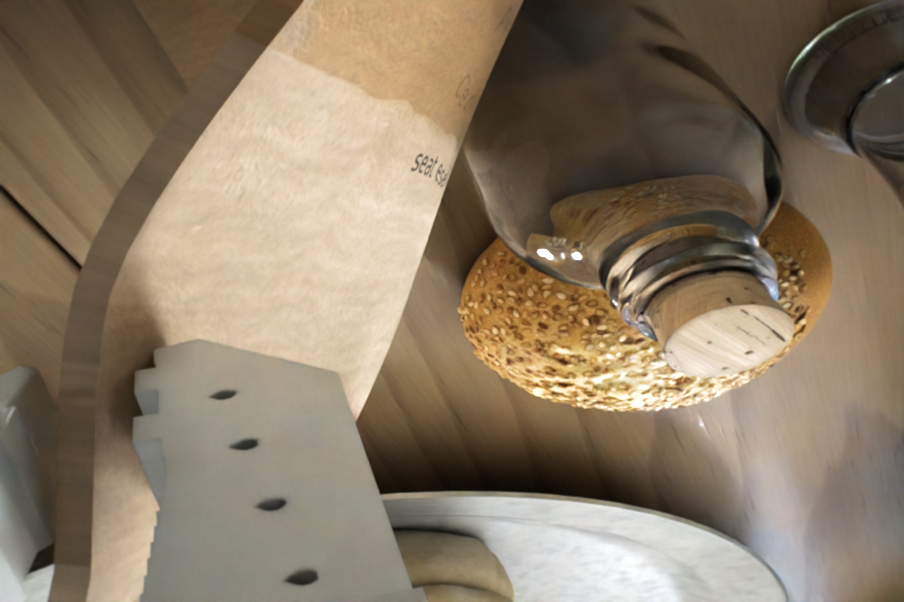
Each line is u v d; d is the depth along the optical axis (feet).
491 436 1.034
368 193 0.451
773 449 1.121
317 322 0.473
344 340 0.512
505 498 1.023
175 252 0.362
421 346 0.925
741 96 0.776
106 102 0.705
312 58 0.352
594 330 0.778
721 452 1.111
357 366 0.552
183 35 0.664
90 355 0.345
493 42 0.475
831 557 1.314
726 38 0.738
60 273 0.807
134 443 0.316
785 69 0.764
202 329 0.394
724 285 0.468
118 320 0.350
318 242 0.437
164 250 0.357
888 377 1.056
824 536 1.273
